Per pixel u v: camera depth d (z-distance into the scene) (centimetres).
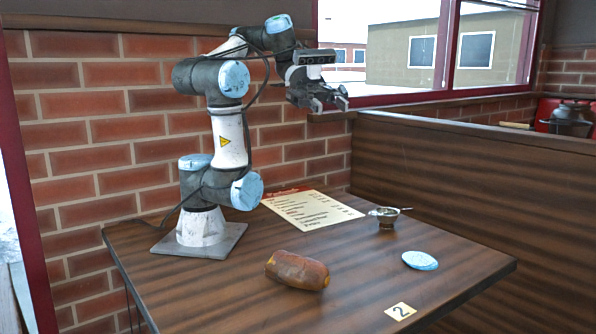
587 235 94.7
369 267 84.3
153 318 67.6
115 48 101.4
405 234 100.4
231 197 81.2
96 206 106.9
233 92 75.5
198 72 77.7
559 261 100.9
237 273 82.1
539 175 101.8
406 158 137.2
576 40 239.7
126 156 108.8
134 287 77.1
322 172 154.4
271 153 137.9
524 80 251.8
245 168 82.3
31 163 95.7
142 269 83.7
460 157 119.9
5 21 86.0
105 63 100.7
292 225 106.3
